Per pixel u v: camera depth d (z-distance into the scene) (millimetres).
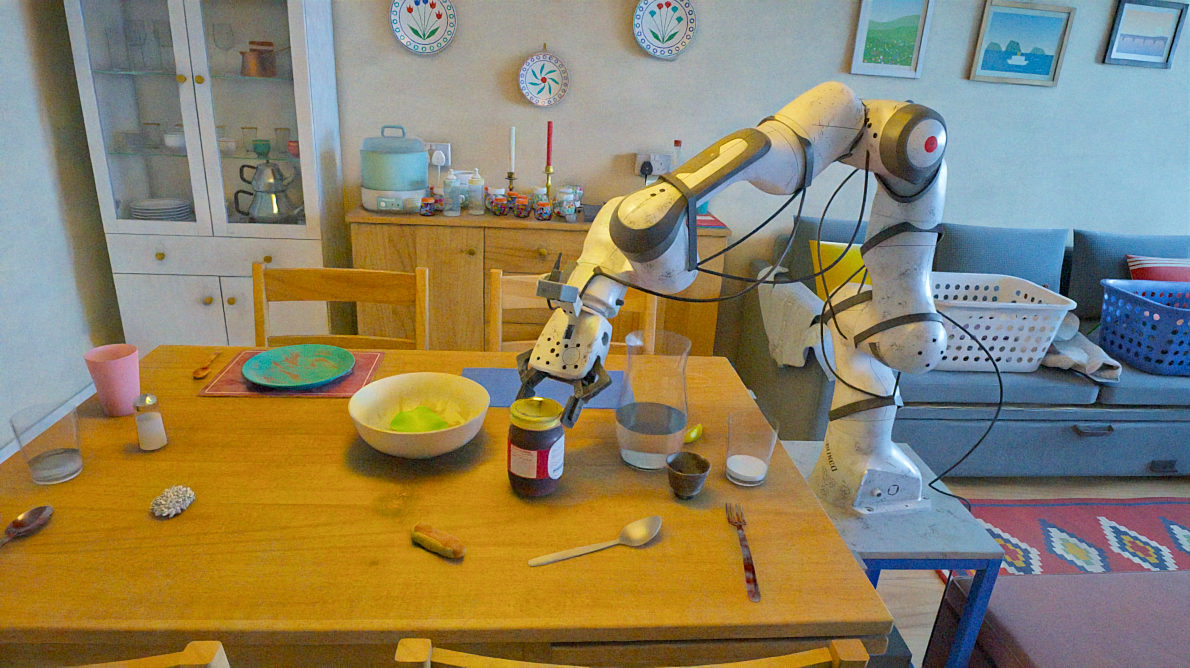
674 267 982
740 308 3167
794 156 980
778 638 809
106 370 1098
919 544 1180
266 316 1586
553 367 1000
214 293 2602
